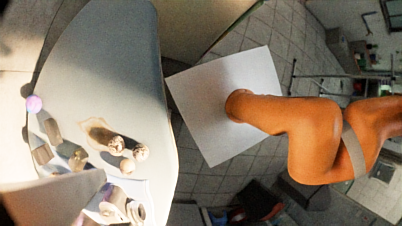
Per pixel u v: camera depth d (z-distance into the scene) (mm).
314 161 146
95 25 125
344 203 903
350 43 1269
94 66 140
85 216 138
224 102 407
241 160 1292
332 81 1633
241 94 387
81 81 136
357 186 1463
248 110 305
